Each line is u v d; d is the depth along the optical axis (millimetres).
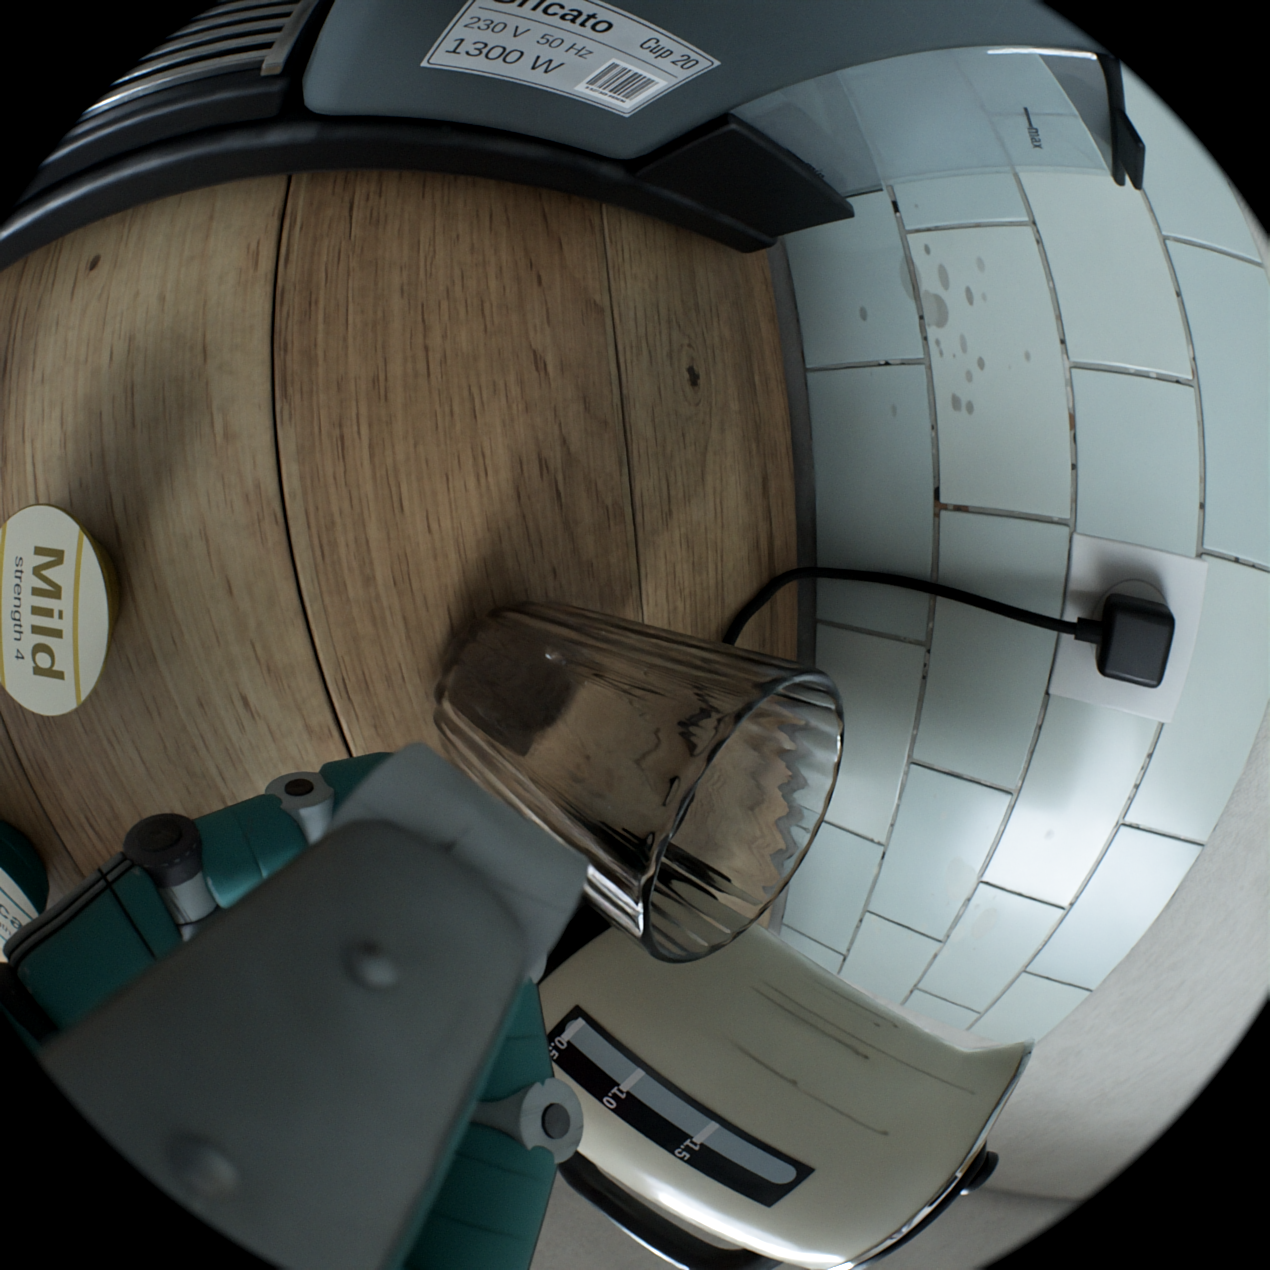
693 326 184
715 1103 94
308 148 56
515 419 142
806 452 262
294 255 82
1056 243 100
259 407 90
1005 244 121
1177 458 94
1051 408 141
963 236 136
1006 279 131
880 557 238
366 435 113
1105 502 133
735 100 69
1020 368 146
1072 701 164
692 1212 63
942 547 208
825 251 195
